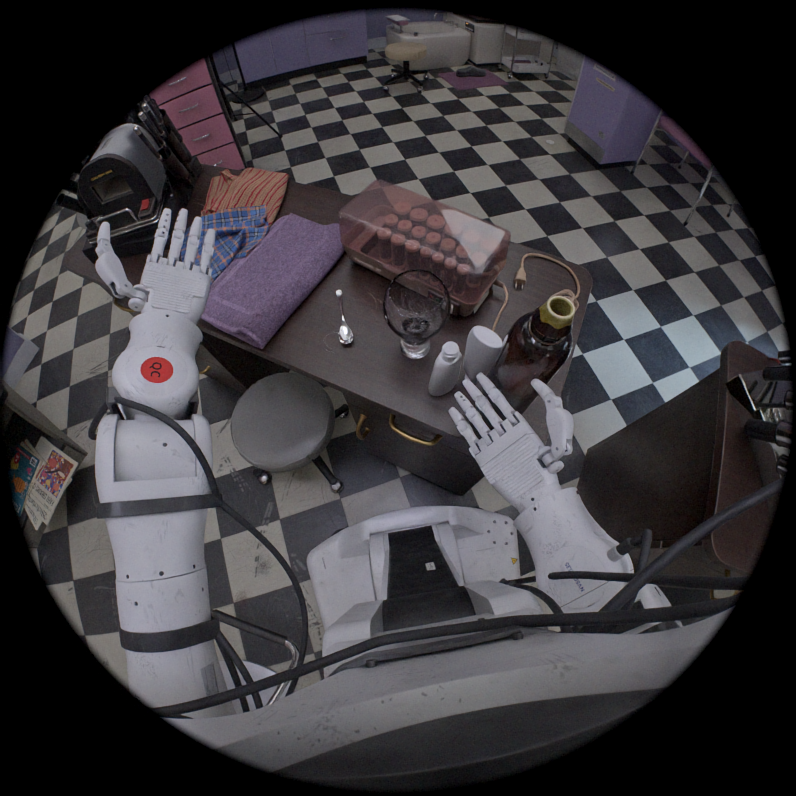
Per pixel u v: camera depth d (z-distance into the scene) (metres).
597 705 0.076
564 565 0.292
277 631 1.093
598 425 1.343
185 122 1.596
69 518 1.251
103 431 0.267
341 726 0.093
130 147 0.663
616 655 0.092
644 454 0.877
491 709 0.095
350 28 2.401
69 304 1.726
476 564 0.824
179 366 0.317
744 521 0.489
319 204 0.815
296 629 1.095
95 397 1.475
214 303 0.666
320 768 0.067
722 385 0.606
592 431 1.335
